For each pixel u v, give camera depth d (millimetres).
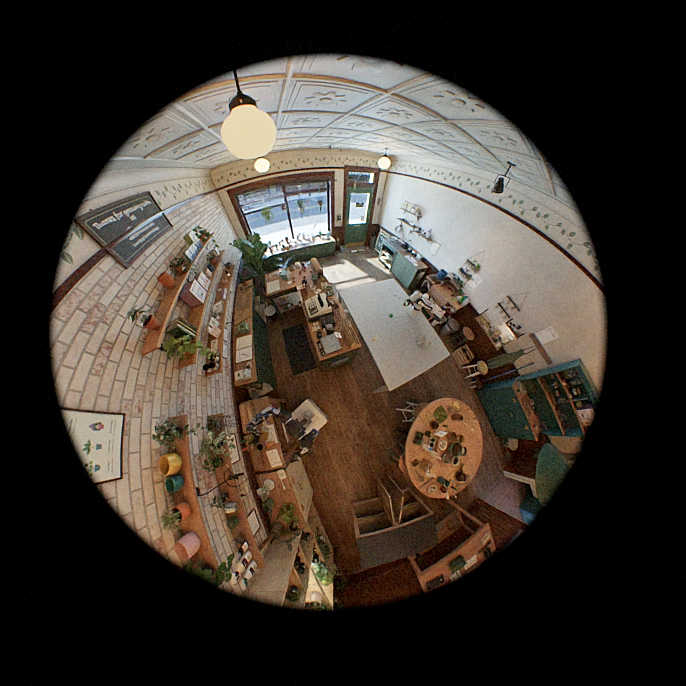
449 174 1352
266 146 308
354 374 2484
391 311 2110
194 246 1079
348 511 1300
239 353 1768
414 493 1223
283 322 3090
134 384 434
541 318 934
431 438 1171
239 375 1500
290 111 404
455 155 813
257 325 2312
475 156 601
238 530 467
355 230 4096
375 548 632
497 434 1494
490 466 1275
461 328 2525
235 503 586
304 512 949
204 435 819
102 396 238
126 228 394
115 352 360
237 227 2804
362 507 1283
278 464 1169
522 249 946
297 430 1048
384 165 1656
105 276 311
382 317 2056
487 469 1264
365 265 4105
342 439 1934
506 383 1480
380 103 306
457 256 2085
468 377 2266
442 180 1533
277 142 1070
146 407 462
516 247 1017
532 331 1093
